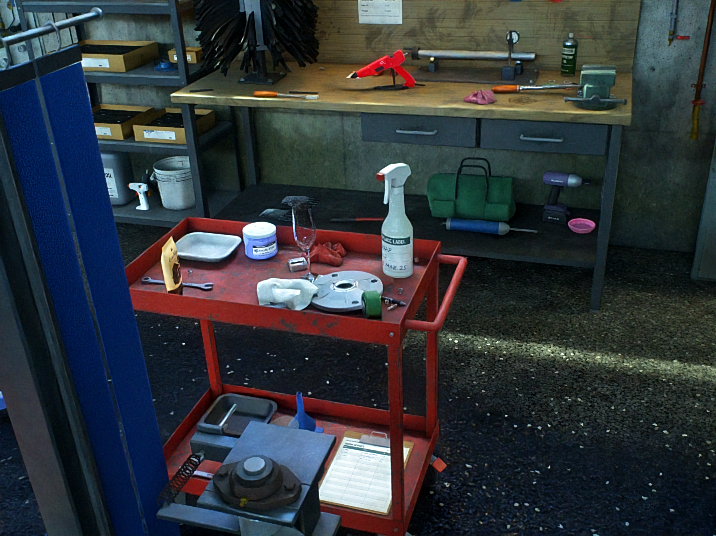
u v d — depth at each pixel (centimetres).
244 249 226.9
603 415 274.2
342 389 294.4
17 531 237.2
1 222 119.2
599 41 344.9
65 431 140.0
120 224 443.3
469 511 236.5
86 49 403.9
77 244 421.6
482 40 360.5
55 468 140.6
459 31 361.8
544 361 305.0
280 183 435.2
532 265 377.1
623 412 275.1
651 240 384.3
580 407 278.7
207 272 214.9
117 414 286.7
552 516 233.3
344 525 212.6
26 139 128.5
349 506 218.7
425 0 359.9
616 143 299.2
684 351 306.9
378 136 327.7
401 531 206.8
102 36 426.3
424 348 316.8
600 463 252.6
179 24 357.8
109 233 153.5
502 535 227.6
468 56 352.5
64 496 143.9
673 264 371.8
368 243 219.9
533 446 261.3
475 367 303.4
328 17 378.0
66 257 141.6
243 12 342.9
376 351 316.4
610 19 339.3
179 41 360.6
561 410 277.6
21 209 120.1
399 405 187.2
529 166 385.9
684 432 264.3
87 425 153.4
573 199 386.8
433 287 216.6
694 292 347.4
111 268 155.4
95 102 444.8
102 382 156.7
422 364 306.8
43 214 134.4
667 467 249.7
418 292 191.3
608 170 305.1
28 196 130.4
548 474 249.2
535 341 317.9
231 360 315.1
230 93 344.3
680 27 335.7
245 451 118.7
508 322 331.8
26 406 134.7
